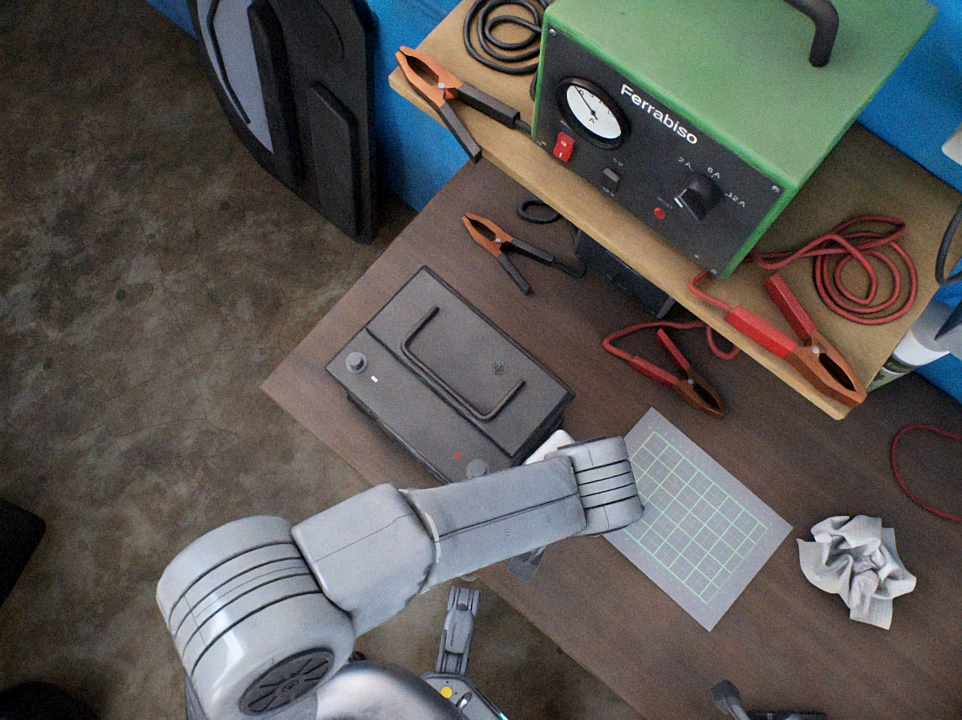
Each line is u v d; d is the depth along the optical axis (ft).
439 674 5.236
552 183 2.725
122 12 7.469
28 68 7.323
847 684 3.386
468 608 5.382
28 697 5.365
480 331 3.133
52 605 6.151
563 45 2.144
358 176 5.858
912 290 2.607
